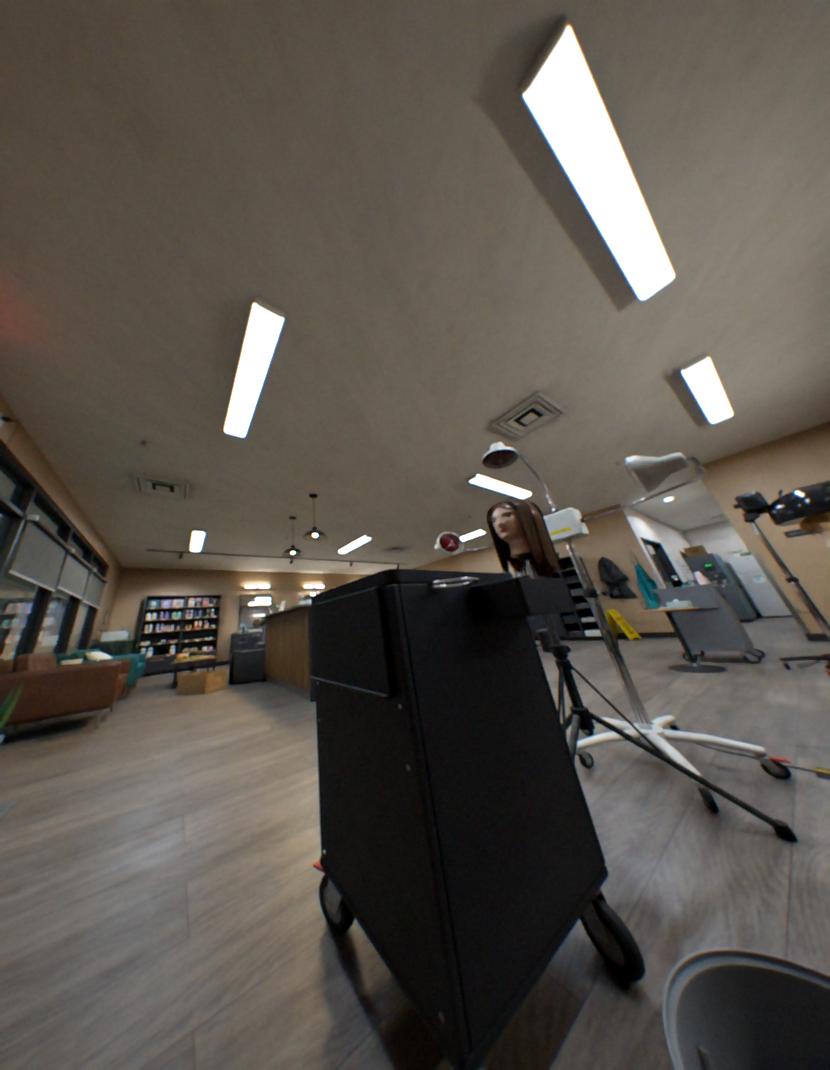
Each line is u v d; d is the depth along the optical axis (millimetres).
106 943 575
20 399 1943
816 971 258
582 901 461
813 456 3147
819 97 1028
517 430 2743
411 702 433
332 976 486
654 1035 388
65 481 2917
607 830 747
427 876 365
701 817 762
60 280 1343
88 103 915
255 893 657
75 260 1279
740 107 1034
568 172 1134
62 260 1275
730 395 2538
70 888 717
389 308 1589
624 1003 422
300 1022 433
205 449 2623
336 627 628
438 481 3633
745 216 1336
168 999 475
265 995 469
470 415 2493
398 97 954
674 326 1846
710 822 742
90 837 906
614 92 981
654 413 2690
